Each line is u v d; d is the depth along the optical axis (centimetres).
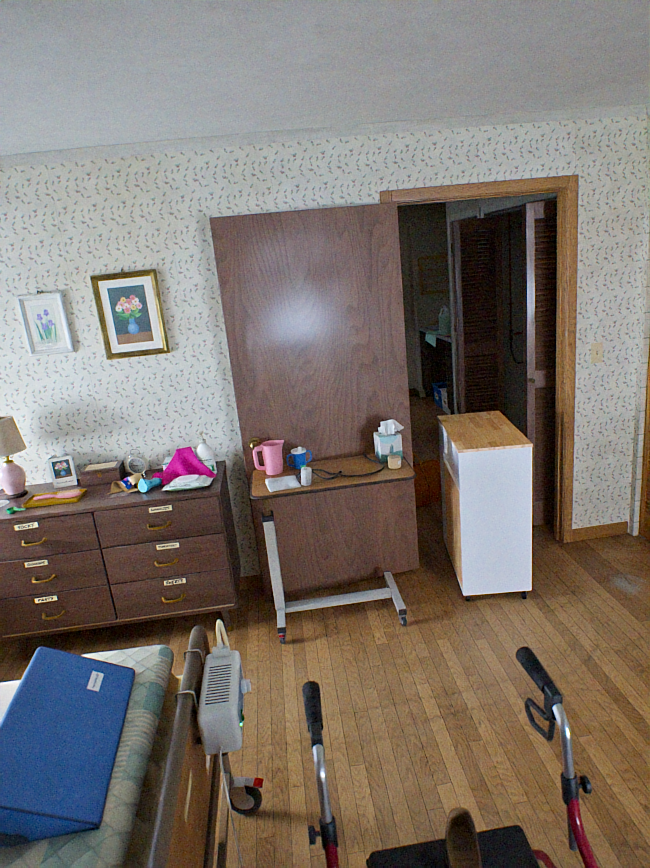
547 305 344.4
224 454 321.3
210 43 162.9
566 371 329.2
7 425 284.5
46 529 273.3
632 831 180.3
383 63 195.1
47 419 305.4
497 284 464.5
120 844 115.7
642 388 333.0
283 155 283.8
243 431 298.4
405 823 191.3
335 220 283.3
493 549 296.6
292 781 211.6
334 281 290.6
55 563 278.4
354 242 288.2
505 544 295.7
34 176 274.0
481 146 292.7
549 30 177.9
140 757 136.2
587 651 263.0
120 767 131.8
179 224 287.0
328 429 309.5
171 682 174.4
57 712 138.8
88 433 309.8
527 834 183.3
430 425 630.9
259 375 293.2
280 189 287.8
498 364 482.7
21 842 113.2
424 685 252.8
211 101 219.0
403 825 190.7
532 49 194.4
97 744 134.9
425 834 186.9
